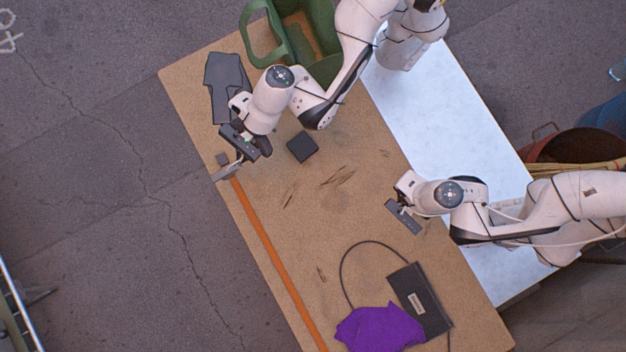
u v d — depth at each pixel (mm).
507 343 1530
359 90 1642
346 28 1082
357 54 1095
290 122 1625
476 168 1721
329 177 1600
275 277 1554
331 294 1548
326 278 1555
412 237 1574
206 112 1629
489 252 1680
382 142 1618
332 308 1542
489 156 1727
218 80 1638
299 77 1147
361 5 1063
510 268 1673
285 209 1585
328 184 1597
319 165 1606
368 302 1545
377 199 1591
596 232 1202
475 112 1749
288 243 1570
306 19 1674
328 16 1393
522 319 1910
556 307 1826
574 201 1028
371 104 1636
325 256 1565
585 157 2151
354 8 1062
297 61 1653
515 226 1118
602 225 1178
